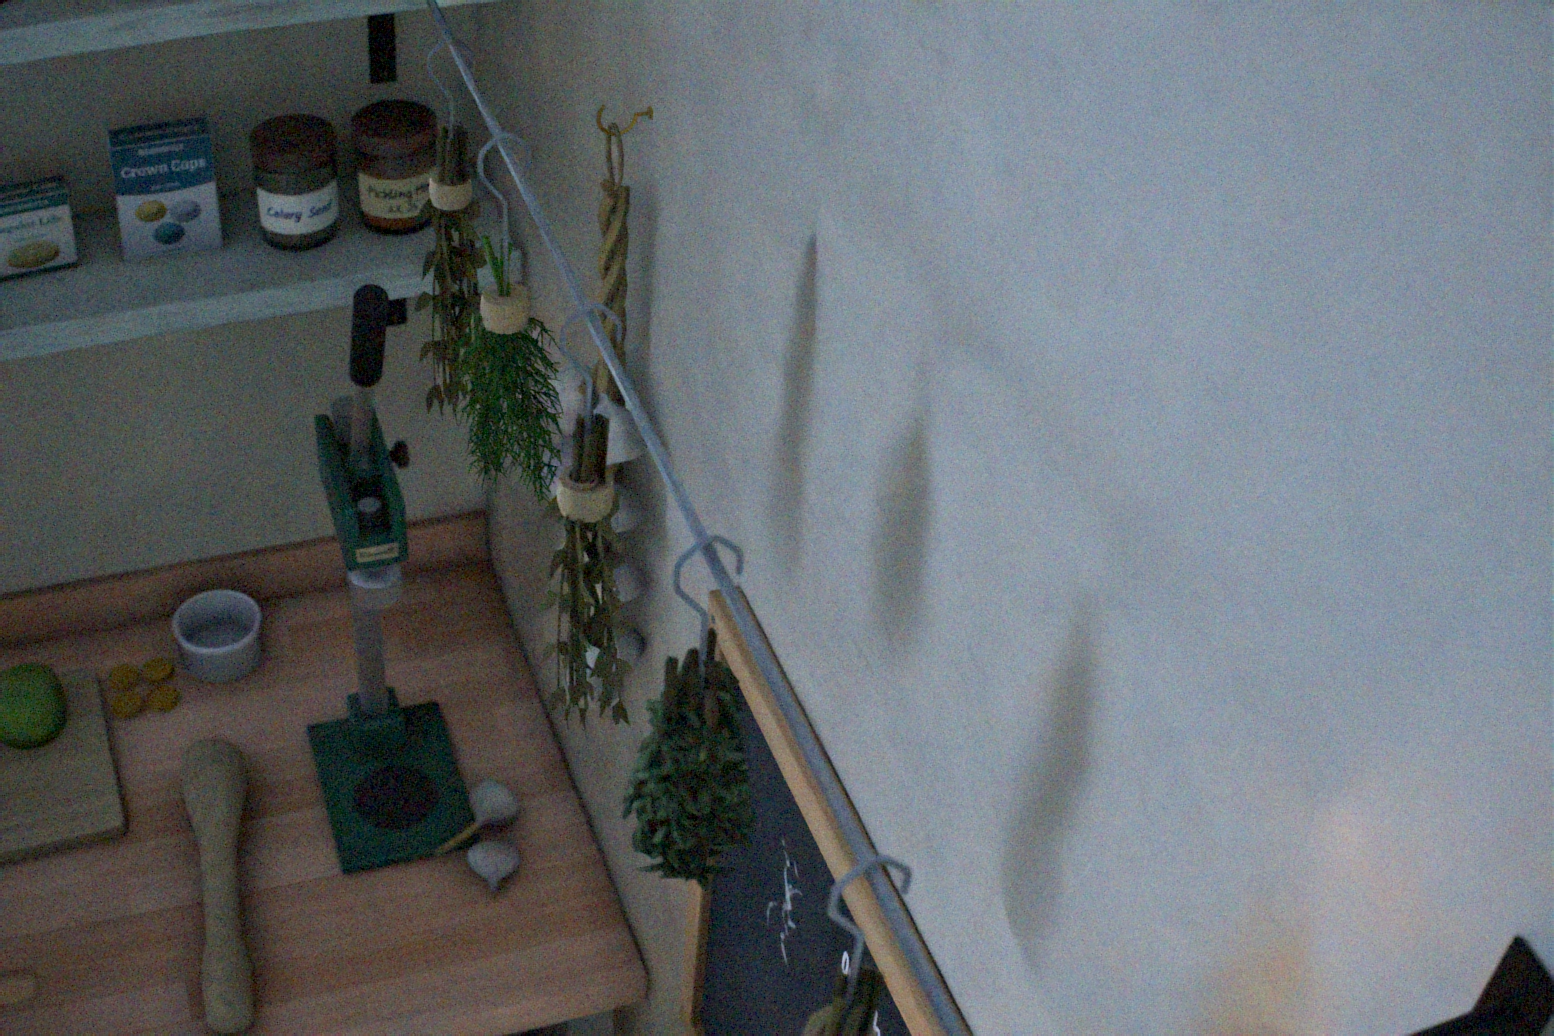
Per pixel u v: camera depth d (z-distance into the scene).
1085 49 0.637
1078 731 0.737
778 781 1.091
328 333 1.754
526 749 1.782
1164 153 0.601
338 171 1.647
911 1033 0.922
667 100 1.110
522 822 1.712
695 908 1.307
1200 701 0.642
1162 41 0.589
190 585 1.866
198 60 1.529
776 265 0.979
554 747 1.787
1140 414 0.648
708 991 1.350
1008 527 0.767
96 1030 1.494
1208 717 0.638
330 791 1.707
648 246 1.204
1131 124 0.617
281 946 1.581
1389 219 0.496
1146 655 0.674
